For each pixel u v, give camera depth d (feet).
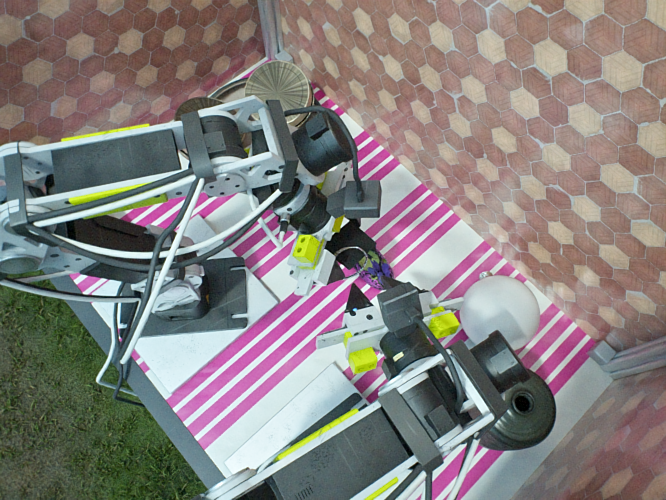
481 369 1.705
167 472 4.784
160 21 2.786
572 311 2.910
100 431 4.902
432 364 1.651
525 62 2.015
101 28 2.568
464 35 2.171
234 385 2.805
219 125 1.704
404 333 1.982
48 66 2.514
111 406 4.987
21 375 5.076
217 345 2.836
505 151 2.455
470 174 2.805
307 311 2.964
